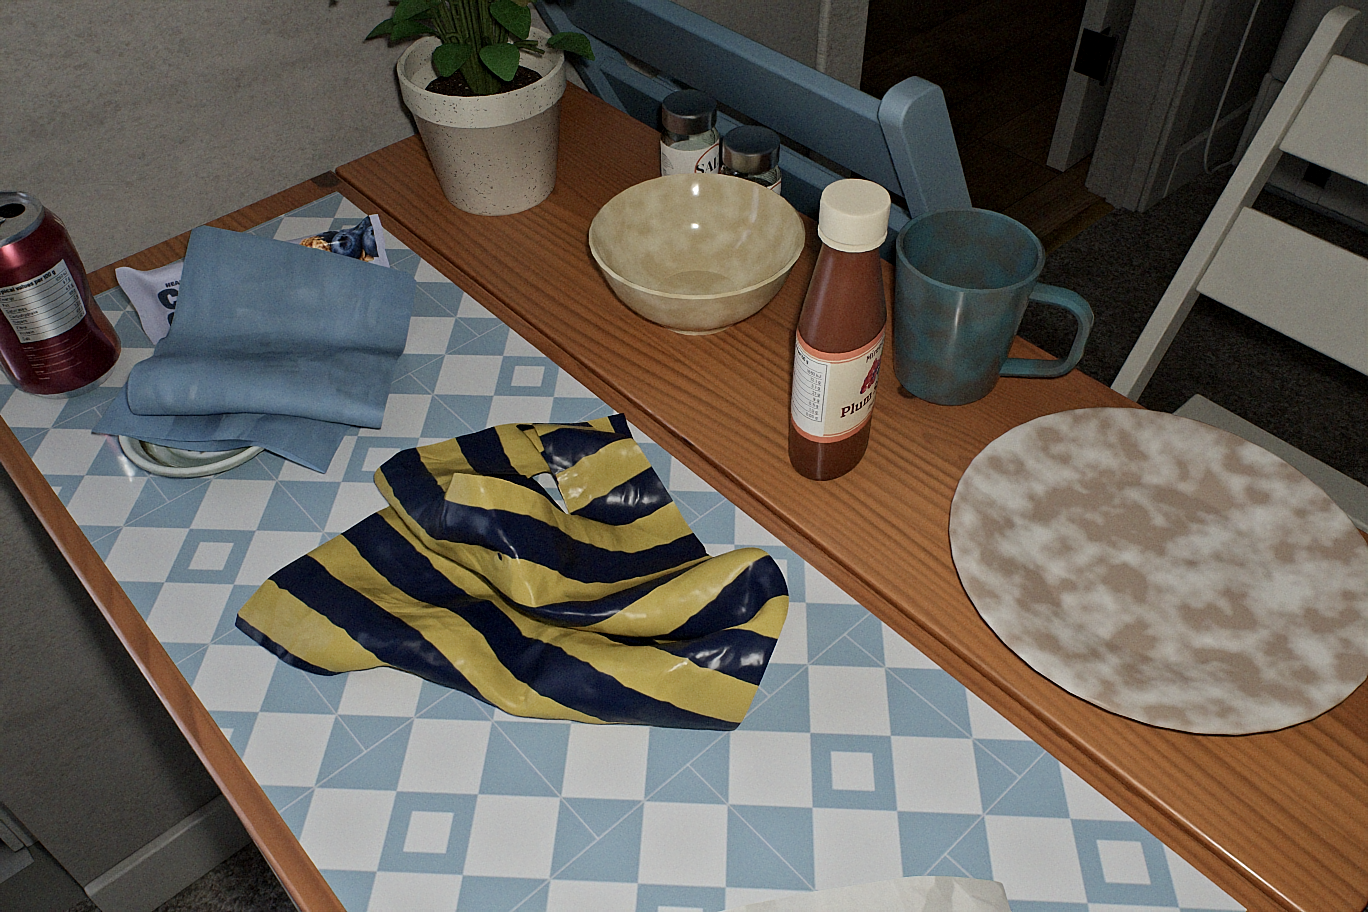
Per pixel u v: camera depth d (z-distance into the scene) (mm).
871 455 650
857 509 622
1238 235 966
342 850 490
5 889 1241
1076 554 588
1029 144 2273
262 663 558
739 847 488
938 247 670
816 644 560
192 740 532
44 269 635
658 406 682
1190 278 985
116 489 642
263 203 844
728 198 755
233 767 521
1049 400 679
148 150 791
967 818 495
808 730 527
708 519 618
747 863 483
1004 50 2553
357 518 624
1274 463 613
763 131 759
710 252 765
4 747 985
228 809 1214
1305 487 601
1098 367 1802
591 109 932
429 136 785
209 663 559
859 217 522
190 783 1173
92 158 768
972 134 2304
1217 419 1074
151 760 1116
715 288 750
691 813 499
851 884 476
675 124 781
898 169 670
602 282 769
